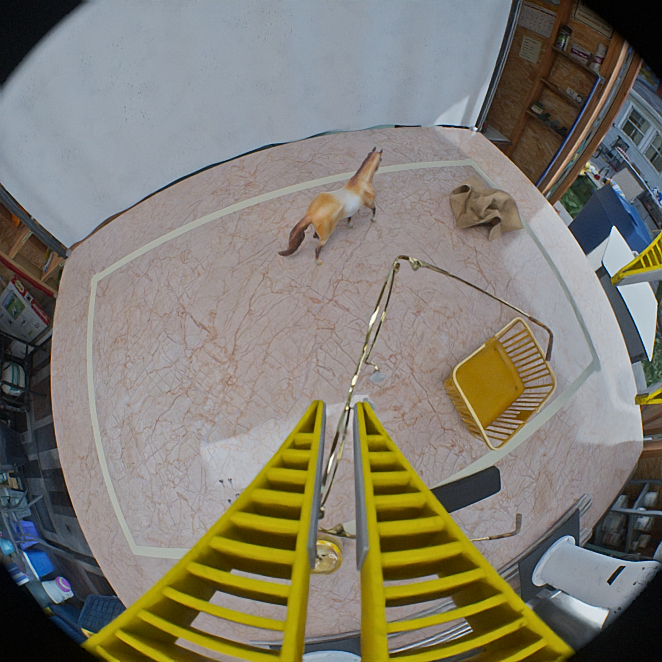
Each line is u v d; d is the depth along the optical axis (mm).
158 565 248
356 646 171
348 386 379
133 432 345
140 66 212
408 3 217
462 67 420
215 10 164
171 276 451
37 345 1167
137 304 432
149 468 325
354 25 286
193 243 476
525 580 193
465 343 398
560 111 658
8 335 792
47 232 901
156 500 304
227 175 552
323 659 144
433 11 229
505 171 576
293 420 362
